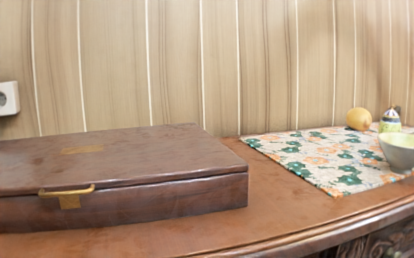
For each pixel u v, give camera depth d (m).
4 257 0.285
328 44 0.892
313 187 0.482
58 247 0.320
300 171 0.547
